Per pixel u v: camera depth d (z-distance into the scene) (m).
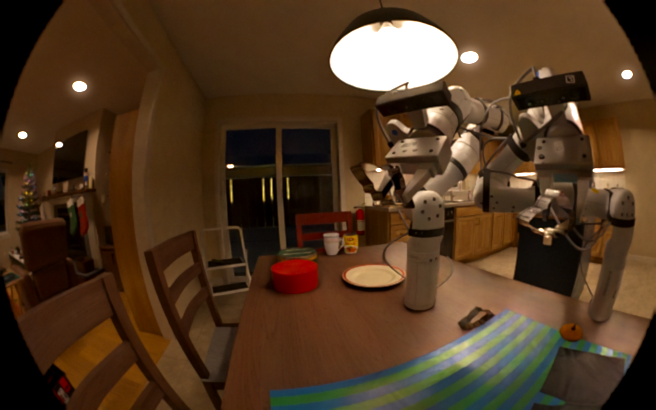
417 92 0.266
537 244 1.040
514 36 0.930
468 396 0.187
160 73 1.026
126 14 0.372
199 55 1.350
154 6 0.568
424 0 0.894
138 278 1.071
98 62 0.696
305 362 0.340
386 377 0.284
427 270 0.501
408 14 0.317
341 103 2.672
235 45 1.360
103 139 1.551
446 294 0.572
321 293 0.672
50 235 0.530
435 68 0.540
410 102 0.283
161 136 1.254
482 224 2.598
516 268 1.214
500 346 0.276
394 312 0.518
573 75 0.092
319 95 2.595
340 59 0.549
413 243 0.515
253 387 0.256
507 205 0.394
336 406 0.224
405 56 0.583
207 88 1.989
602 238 1.113
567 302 0.289
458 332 0.374
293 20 1.177
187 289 1.574
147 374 0.222
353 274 0.803
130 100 1.597
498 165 0.422
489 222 2.650
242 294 2.115
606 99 0.775
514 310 0.380
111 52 0.712
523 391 0.136
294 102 2.519
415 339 0.386
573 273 0.692
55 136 1.017
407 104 0.289
